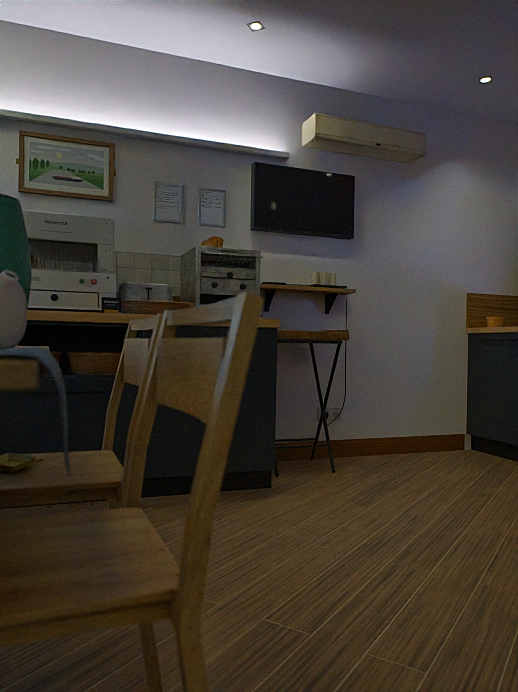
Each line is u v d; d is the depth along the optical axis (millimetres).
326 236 3764
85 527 926
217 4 2910
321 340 3309
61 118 3149
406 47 3292
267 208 3586
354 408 3888
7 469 1288
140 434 1066
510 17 2973
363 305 3909
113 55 3301
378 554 2066
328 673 1312
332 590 1755
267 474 2988
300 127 3731
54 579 723
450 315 4173
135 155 3350
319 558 2016
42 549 826
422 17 2989
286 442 3699
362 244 3903
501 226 4339
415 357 4064
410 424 4052
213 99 3518
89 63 3254
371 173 3926
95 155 3257
